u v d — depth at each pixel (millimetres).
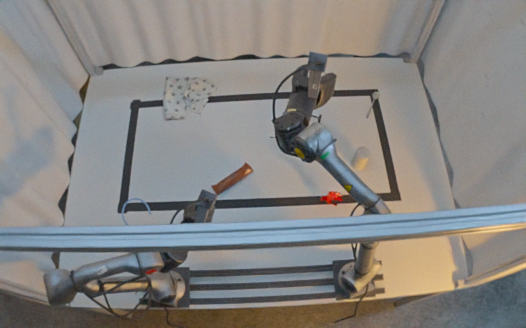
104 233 494
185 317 1922
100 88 1602
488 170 1147
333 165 812
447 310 1911
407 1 1382
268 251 1312
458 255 1292
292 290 1257
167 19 1433
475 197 1258
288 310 1935
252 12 1439
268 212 1369
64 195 2201
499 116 1088
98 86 1607
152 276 1099
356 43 1600
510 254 1034
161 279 1110
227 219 1359
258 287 1242
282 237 491
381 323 1897
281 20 1476
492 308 1902
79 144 1489
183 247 492
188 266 1291
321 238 490
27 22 1125
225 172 1433
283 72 1622
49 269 1243
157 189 1407
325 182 1414
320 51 1620
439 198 1383
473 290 1949
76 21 1396
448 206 1370
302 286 1257
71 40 1414
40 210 1206
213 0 1352
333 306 1940
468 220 503
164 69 1637
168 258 914
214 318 1920
